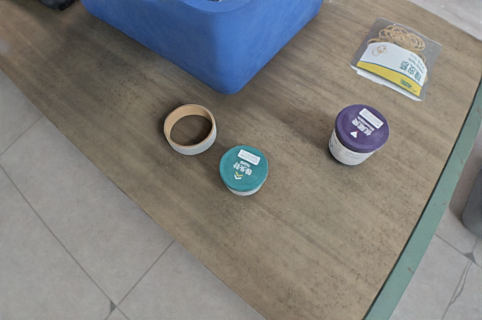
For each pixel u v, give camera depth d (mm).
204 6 301
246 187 377
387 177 422
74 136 475
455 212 611
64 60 555
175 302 561
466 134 470
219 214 409
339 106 479
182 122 477
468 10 909
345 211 403
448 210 613
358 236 388
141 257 601
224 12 298
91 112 495
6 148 732
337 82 500
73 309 558
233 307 554
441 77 500
